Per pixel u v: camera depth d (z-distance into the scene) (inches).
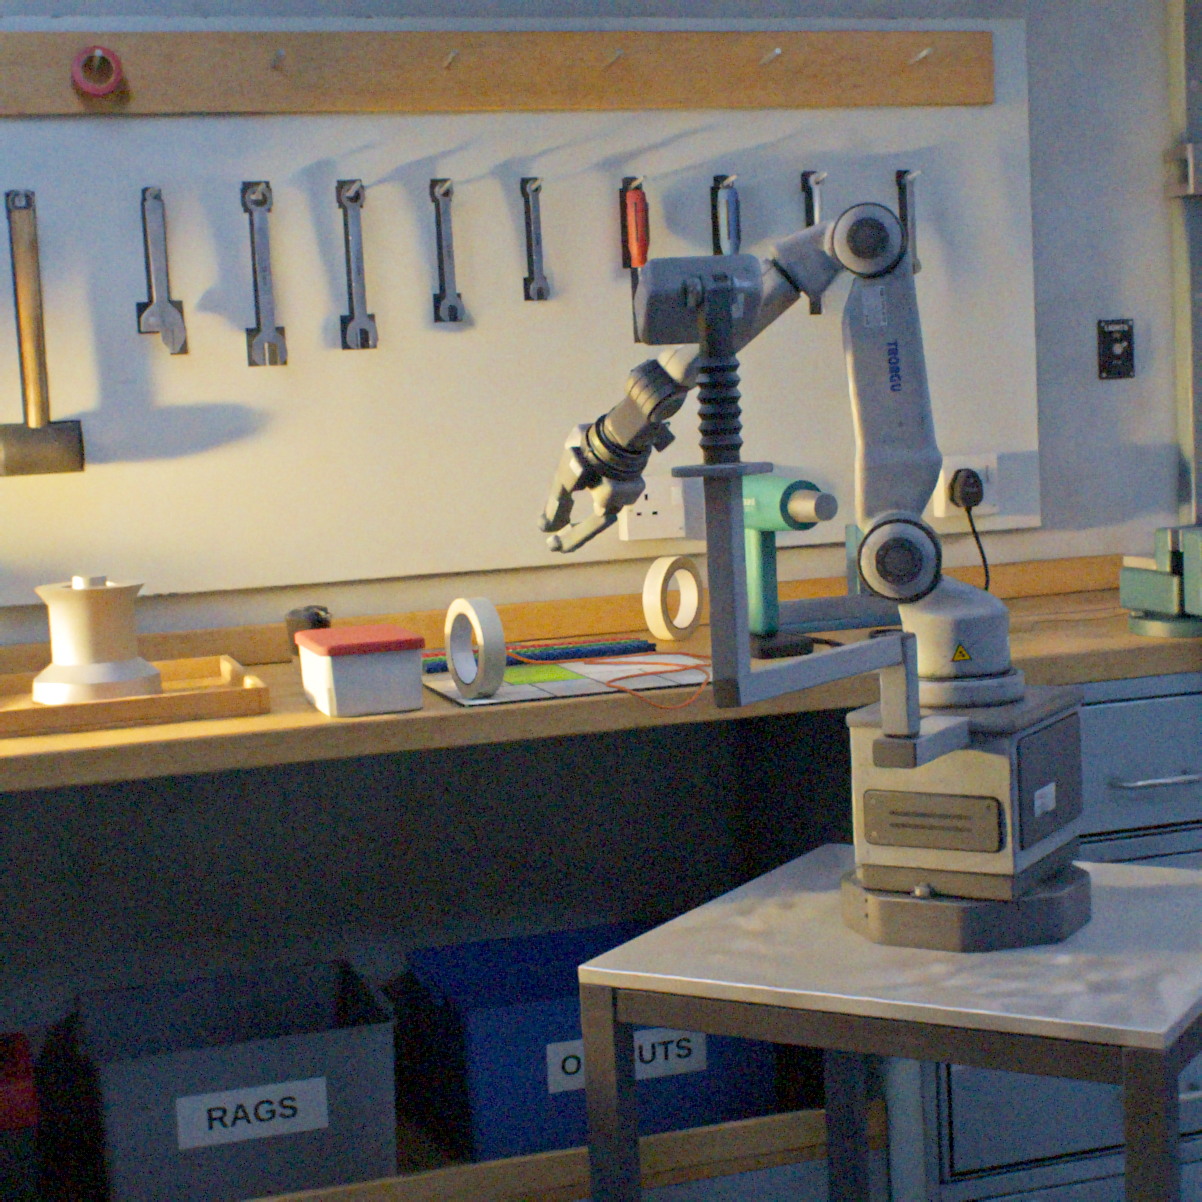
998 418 121.36
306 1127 97.79
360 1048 98.19
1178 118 123.07
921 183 118.78
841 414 118.43
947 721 75.91
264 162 107.84
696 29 114.14
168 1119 95.83
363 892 113.18
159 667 103.33
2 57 103.14
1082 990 71.88
